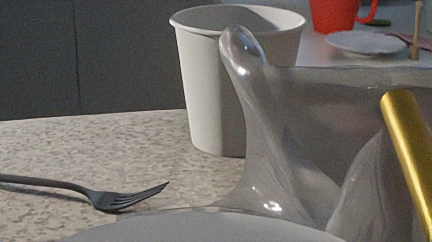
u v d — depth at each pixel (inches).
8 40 98.03
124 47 100.77
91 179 17.65
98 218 15.90
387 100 8.22
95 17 98.05
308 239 7.45
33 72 100.88
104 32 99.30
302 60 47.55
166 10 98.78
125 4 97.64
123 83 103.46
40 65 100.51
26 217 16.00
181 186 17.23
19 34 97.82
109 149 19.26
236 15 19.55
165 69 103.17
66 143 19.69
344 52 49.58
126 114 21.58
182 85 104.70
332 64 46.83
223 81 17.44
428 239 7.04
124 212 16.13
